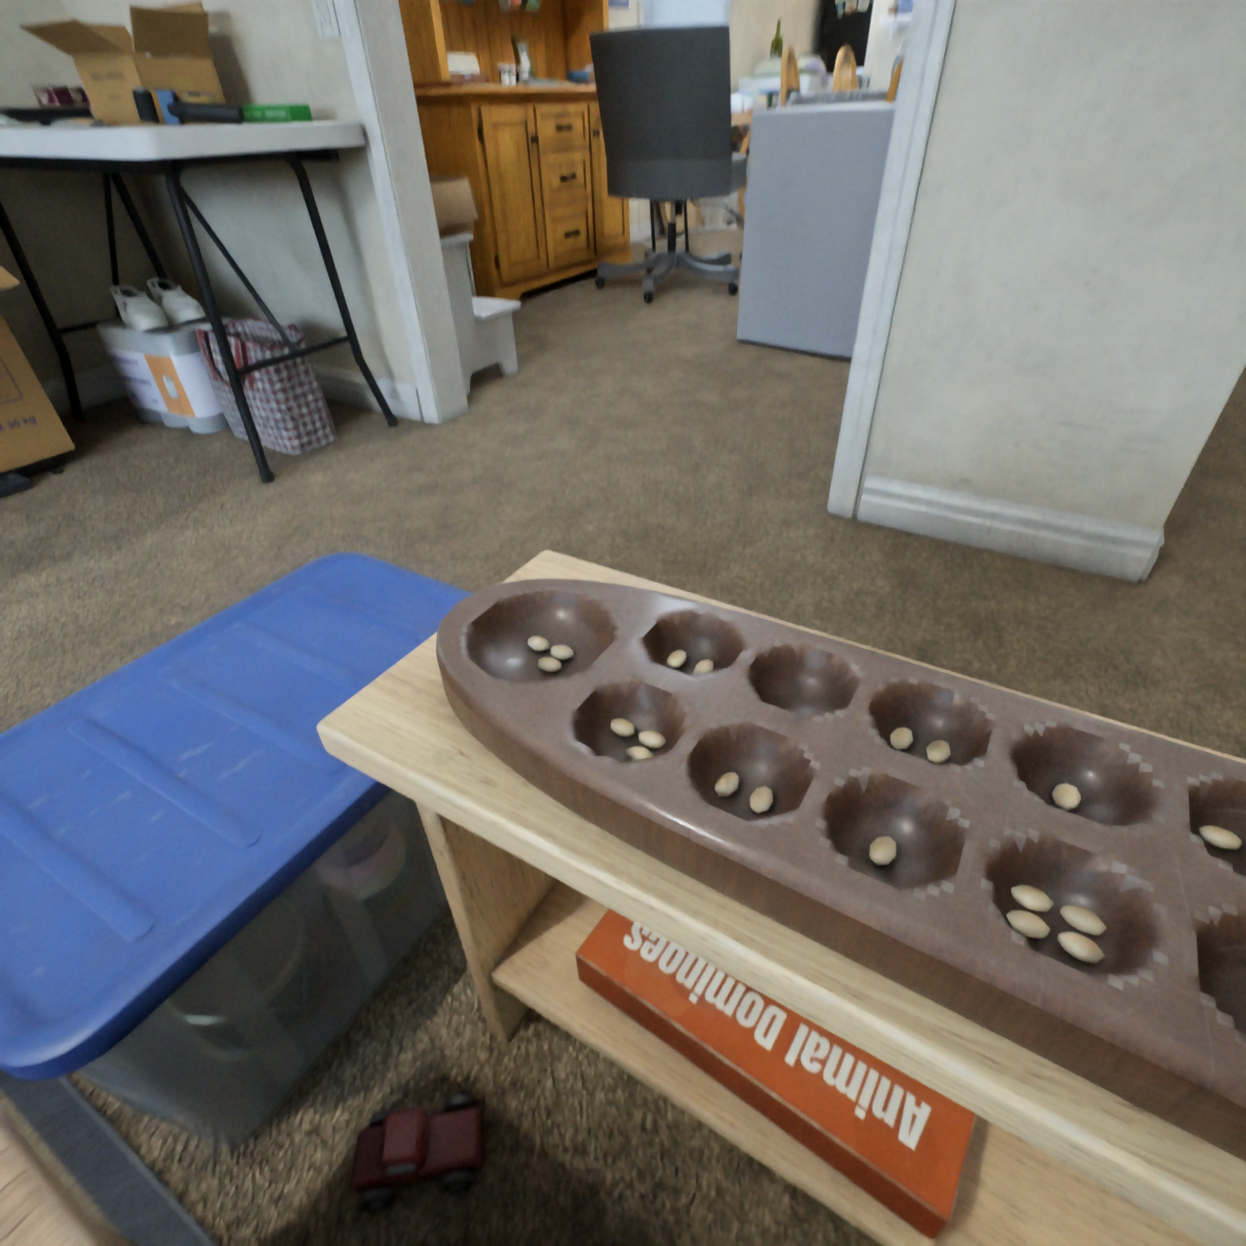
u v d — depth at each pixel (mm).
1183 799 349
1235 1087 252
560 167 3299
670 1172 619
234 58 1789
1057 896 333
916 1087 494
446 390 2083
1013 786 358
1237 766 365
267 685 712
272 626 794
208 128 1382
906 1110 483
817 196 2273
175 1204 610
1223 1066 255
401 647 756
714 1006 541
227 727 665
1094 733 386
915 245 1234
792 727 396
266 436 1962
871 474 1495
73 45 1608
